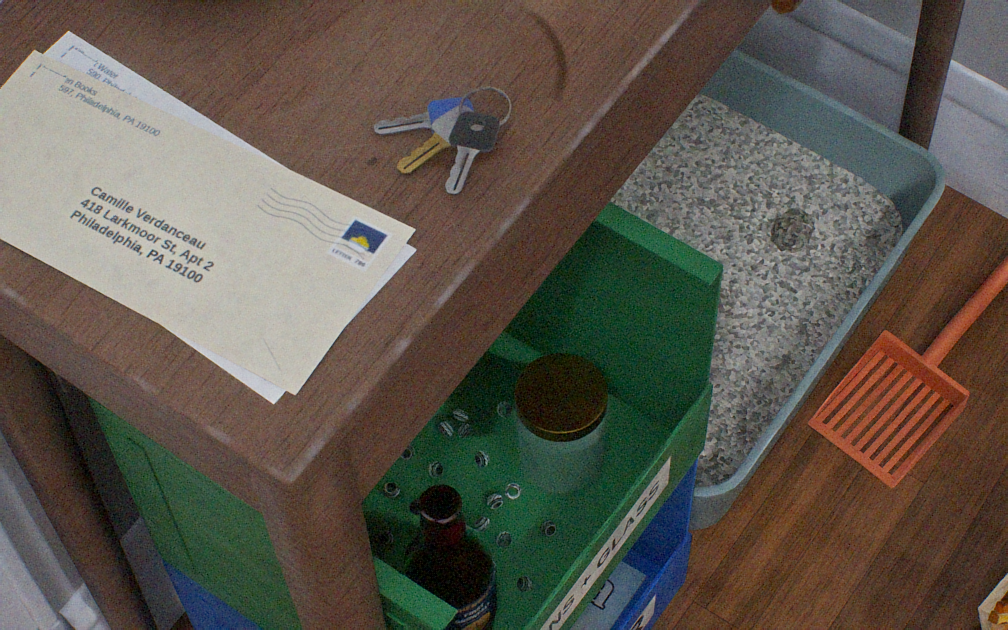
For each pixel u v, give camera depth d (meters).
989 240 1.831
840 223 1.787
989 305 1.791
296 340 0.878
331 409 0.860
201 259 0.902
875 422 1.729
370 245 0.904
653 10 0.979
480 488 1.416
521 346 1.479
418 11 0.983
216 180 0.926
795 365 1.708
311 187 0.923
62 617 1.485
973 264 1.816
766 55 1.892
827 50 1.825
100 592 1.406
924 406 1.734
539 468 1.423
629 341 1.370
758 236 1.784
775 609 1.635
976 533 1.666
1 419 1.178
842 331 1.641
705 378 1.342
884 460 1.708
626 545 1.374
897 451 1.710
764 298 1.746
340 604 1.020
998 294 1.798
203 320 0.885
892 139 1.750
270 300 0.889
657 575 1.548
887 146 1.761
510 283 1.004
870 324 1.784
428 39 0.973
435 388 0.988
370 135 0.941
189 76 0.965
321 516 0.930
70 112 0.952
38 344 1.011
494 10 0.982
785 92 1.797
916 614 1.627
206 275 0.897
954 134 1.799
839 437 1.720
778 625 1.627
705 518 1.642
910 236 1.691
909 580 1.645
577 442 1.434
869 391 1.746
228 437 0.855
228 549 1.248
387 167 0.930
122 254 0.905
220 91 0.959
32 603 1.378
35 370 1.139
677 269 1.252
